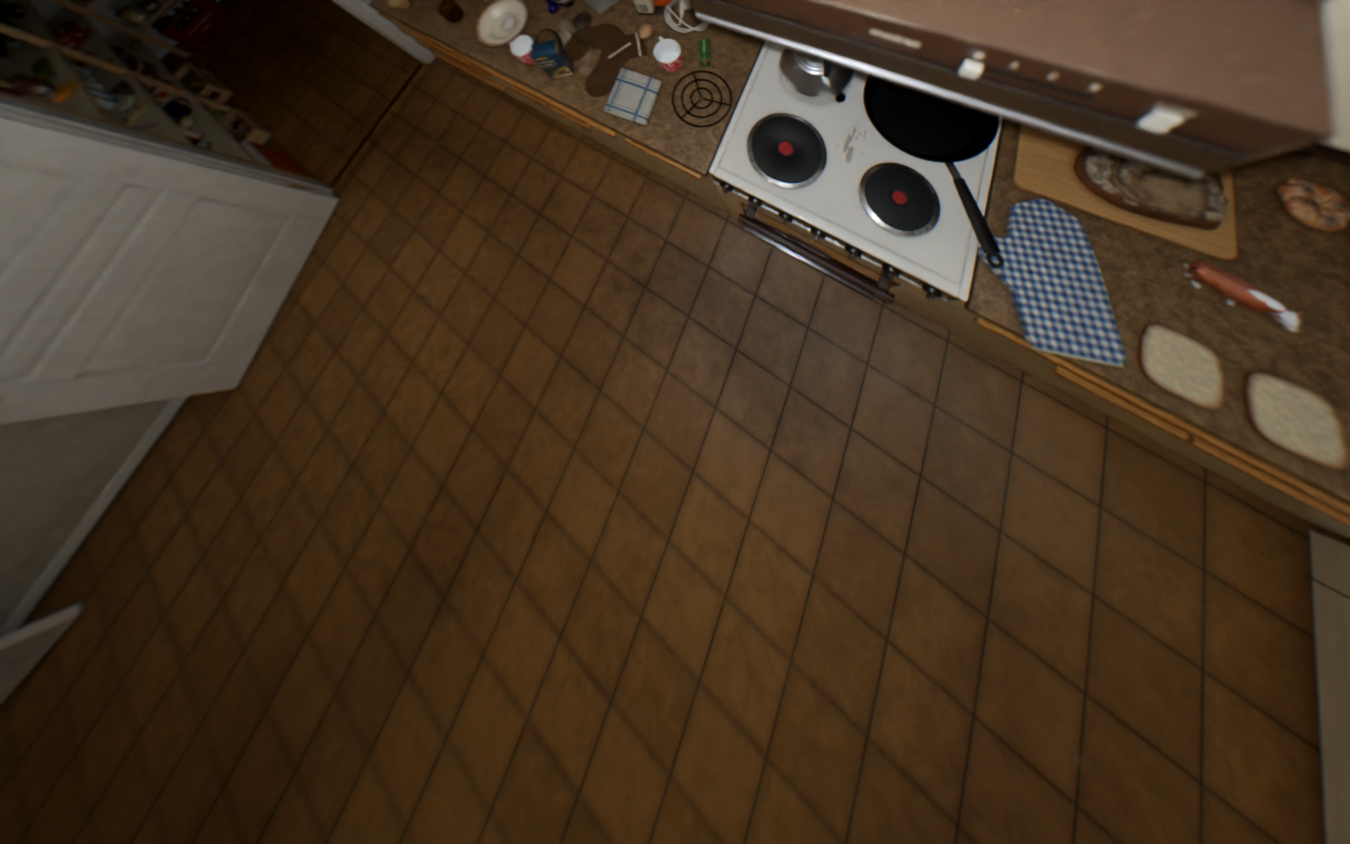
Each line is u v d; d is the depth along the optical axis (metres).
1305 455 0.746
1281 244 0.882
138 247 1.822
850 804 1.172
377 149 2.735
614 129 1.428
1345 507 0.742
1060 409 1.413
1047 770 1.118
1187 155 0.472
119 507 2.096
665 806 1.252
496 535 1.652
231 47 3.733
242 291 2.203
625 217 2.101
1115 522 1.275
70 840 1.567
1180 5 0.451
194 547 1.920
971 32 0.497
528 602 1.538
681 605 1.433
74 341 1.683
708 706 1.317
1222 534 1.216
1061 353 0.875
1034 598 1.250
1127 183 0.935
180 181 1.924
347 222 2.531
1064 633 1.209
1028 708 1.168
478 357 1.977
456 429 1.862
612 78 1.518
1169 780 1.068
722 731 1.288
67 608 1.896
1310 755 1.035
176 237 1.940
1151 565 1.223
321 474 1.922
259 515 1.910
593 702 1.384
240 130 3.063
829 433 1.535
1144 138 0.483
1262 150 0.419
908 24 0.523
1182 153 0.473
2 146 1.481
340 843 1.387
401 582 1.663
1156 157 0.490
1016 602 1.255
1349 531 0.980
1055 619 1.223
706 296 1.845
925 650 1.258
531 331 1.969
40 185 1.568
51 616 1.852
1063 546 1.280
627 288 1.945
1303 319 0.826
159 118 2.341
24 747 1.738
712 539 1.488
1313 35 0.408
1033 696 1.175
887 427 1.503
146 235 1.841
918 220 1.063
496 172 2.419
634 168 2.209
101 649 1.829
